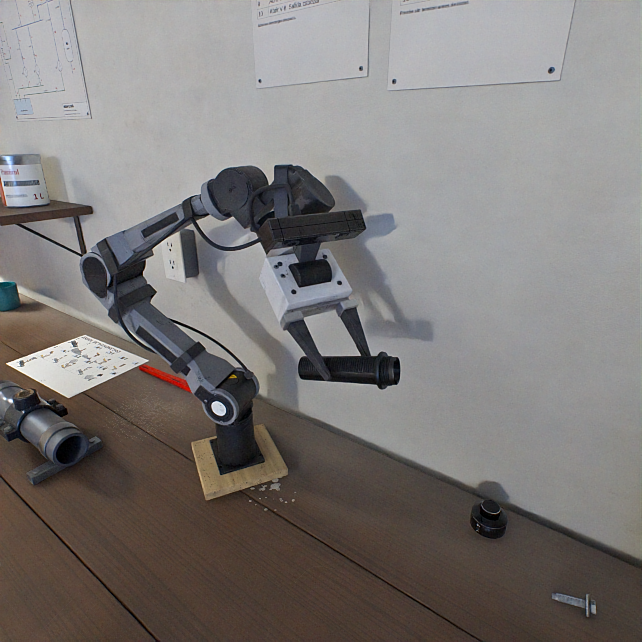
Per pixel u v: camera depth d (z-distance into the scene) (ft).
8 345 3.962
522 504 2.203
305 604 1.738
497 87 1.696
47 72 3.543
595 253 1.675
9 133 4.311
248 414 2.364
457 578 1.839
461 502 2.224
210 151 2.735
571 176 1.643
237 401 2.221
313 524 2.100
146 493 2.289
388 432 2.585
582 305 1.758
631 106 1.479
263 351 3.037
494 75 1.682
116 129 3.245
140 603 1.744
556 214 1.712
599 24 1.462
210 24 2.425
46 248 4.639
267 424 2.842
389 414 2.537
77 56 3.235
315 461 2.513
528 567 1.885
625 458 1.842
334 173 2.251
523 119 1.678
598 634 1.628
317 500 2.240
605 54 1.477
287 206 1.738
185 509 2.189
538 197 1.731
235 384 2.279
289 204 1.741
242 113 2.488
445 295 2.097
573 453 1.967
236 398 2.222
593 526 2.018
